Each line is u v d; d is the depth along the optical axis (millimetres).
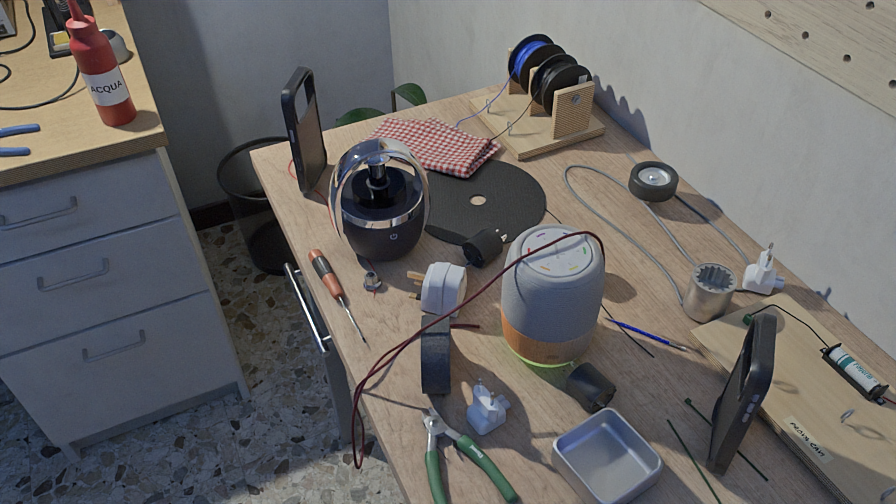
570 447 668
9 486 1483
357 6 1813
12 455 1533
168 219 1209
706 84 867
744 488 642
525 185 948
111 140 1060
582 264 657
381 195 795
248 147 1847
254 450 1528
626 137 1027
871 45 631
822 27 669
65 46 1230
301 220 911
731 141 859
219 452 1526
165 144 1092
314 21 1789
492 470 645
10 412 1610
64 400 1365
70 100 1139
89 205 1126
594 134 1023
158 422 1583
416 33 1723
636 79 989
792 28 699
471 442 665
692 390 716
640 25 946
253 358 1703
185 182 1925
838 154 727
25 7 1365
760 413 690
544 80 974
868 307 754
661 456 665
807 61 695
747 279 800
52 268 1170
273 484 1471
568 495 639
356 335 774
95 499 1457
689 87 896
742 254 849
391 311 798
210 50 1723
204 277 1320
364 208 800
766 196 835
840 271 772
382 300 810
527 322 681
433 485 636
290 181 968
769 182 824
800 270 824
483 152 997
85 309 1250
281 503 1442
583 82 984
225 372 1508
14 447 1547
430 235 886
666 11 892
